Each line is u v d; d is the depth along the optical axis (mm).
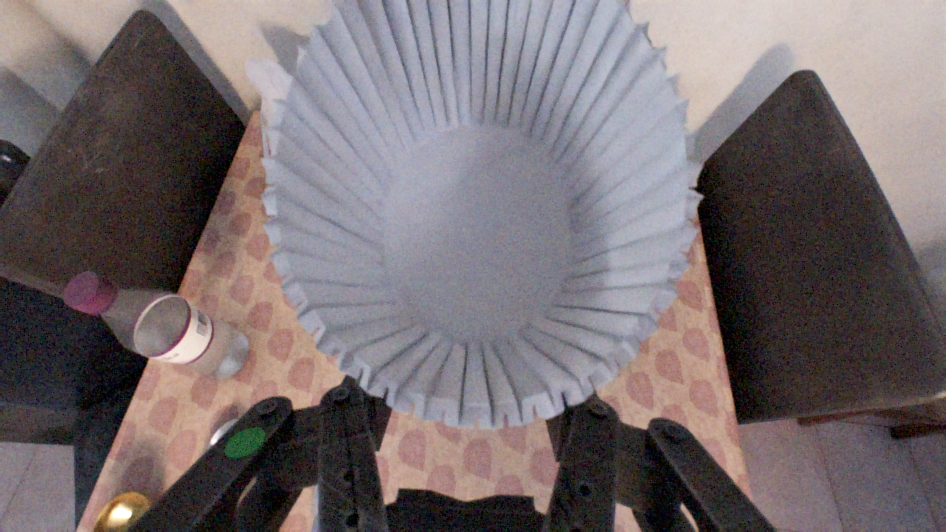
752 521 69
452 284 83
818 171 450
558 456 109
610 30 61
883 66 551
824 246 435
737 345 544
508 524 68
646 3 517
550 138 84
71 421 954
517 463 459
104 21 640
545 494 446
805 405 439
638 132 61
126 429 476
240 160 649
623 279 58
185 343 401
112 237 487
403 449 466
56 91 677
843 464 1132
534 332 75
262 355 513
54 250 426
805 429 1172
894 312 367
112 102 491
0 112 706
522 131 88
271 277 560
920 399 342
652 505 90
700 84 609
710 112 652
